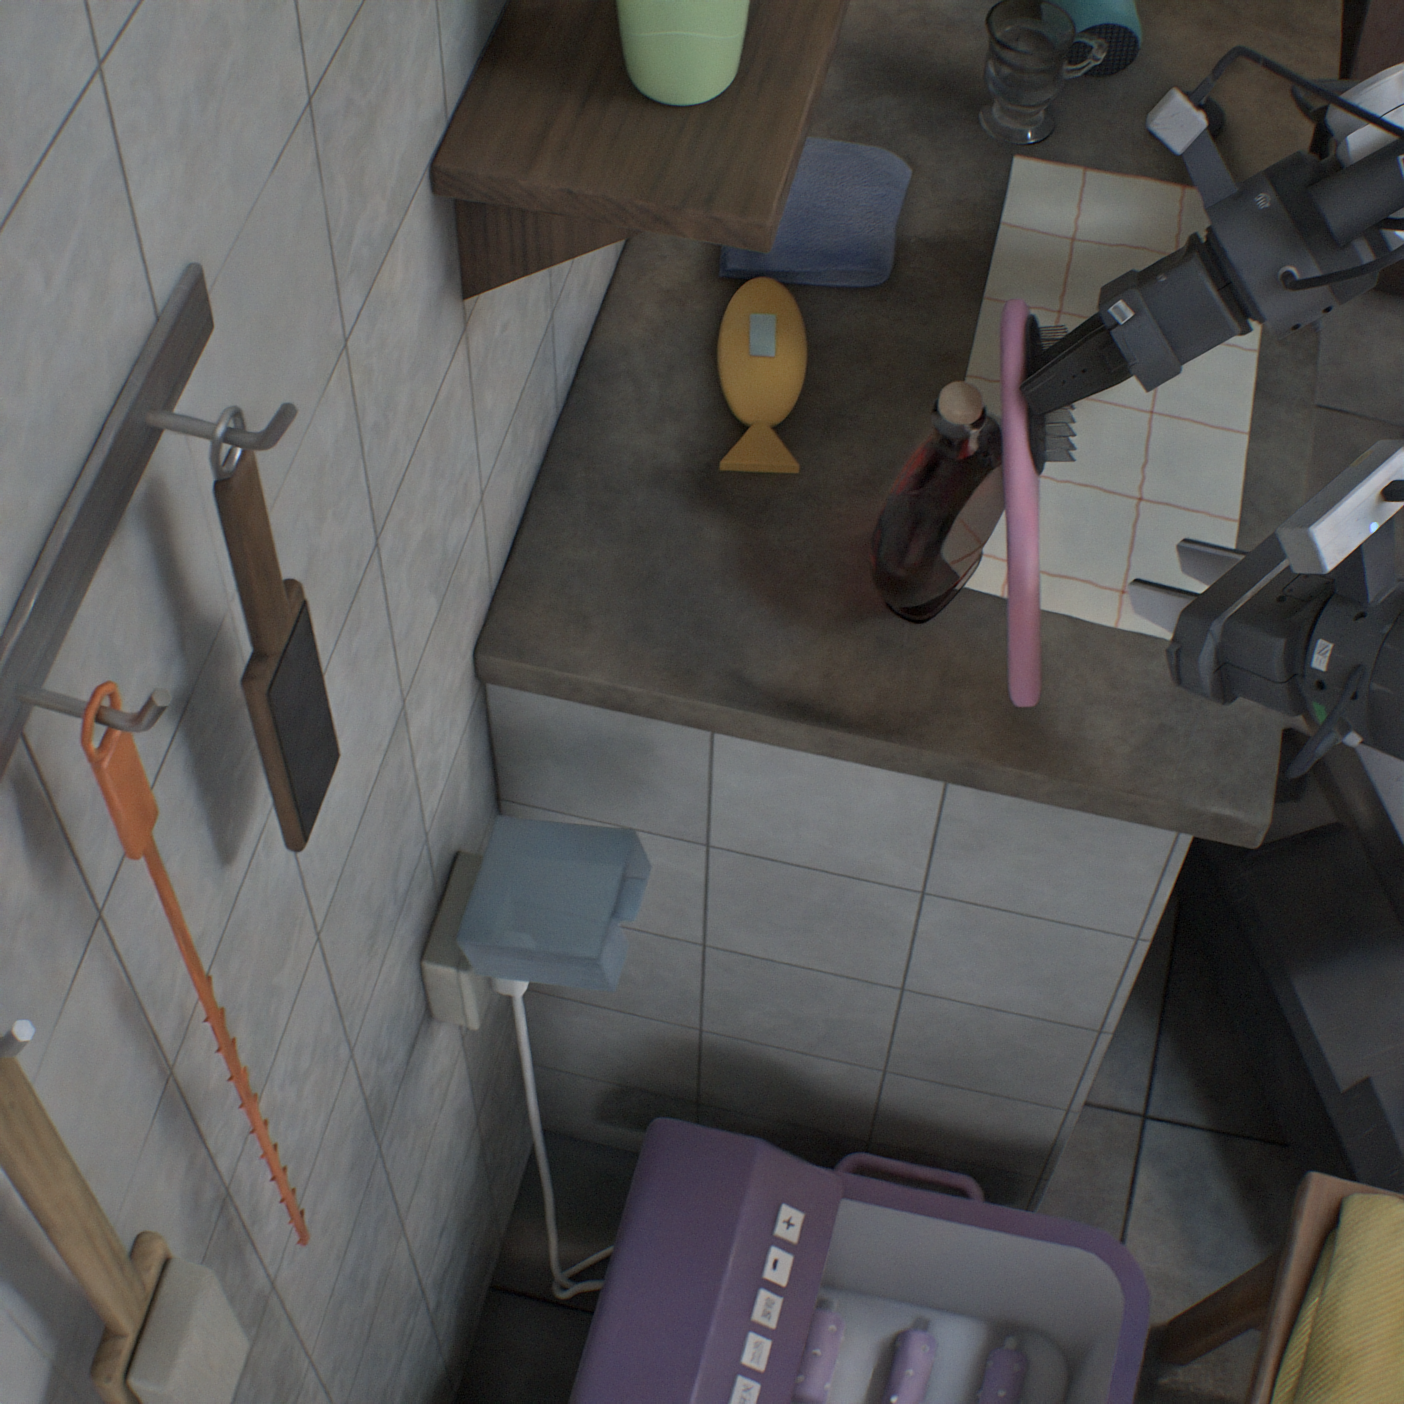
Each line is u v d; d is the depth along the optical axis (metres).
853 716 1.394
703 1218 1.716
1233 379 1.543
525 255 1.175
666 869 1.617
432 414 1.207
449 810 1.453
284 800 0.956
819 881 1.576
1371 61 2.335
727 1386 1.656
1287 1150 2.077
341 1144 1.344
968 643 1.423
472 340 1.255
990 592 1.442
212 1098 1.065
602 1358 1.654
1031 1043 1.701
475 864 1.494
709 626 1.430
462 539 1.334
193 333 0.823
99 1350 0.885
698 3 1.047
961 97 1.700
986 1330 1.910
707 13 1.055
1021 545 1.284
